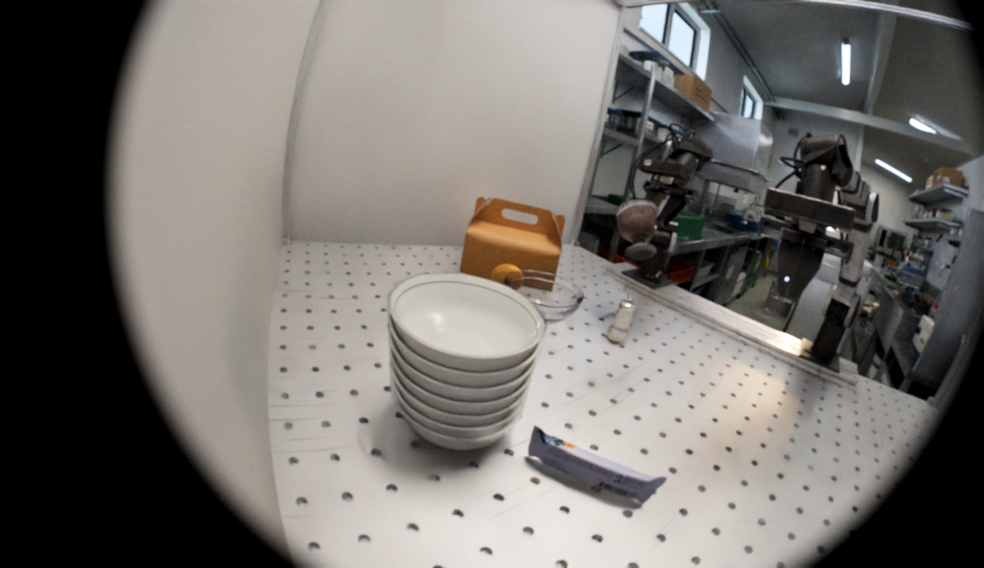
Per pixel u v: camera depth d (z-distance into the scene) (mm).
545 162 1126
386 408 305
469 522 185
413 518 170
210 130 120
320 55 582
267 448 151
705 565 136
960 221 1035
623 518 213
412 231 866
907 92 2265
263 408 187
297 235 639
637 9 2117
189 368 69
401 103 761
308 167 632
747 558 131
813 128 4657
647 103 1704
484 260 788
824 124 4469
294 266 528
